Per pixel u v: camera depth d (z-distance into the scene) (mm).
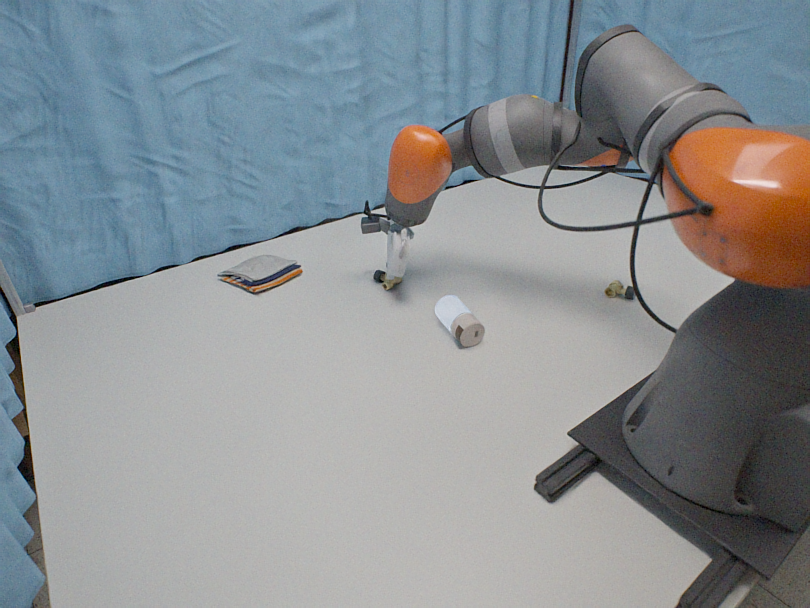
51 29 1001
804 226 456
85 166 1140
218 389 913
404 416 843
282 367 962
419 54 1526
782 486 598
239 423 838
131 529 673
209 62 1200
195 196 1307
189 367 969
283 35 1273
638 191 1732
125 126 1155
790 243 464
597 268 1265
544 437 794
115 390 917
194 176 1284
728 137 528
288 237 1478
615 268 1263
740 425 594
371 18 1404
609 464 704
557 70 1893
